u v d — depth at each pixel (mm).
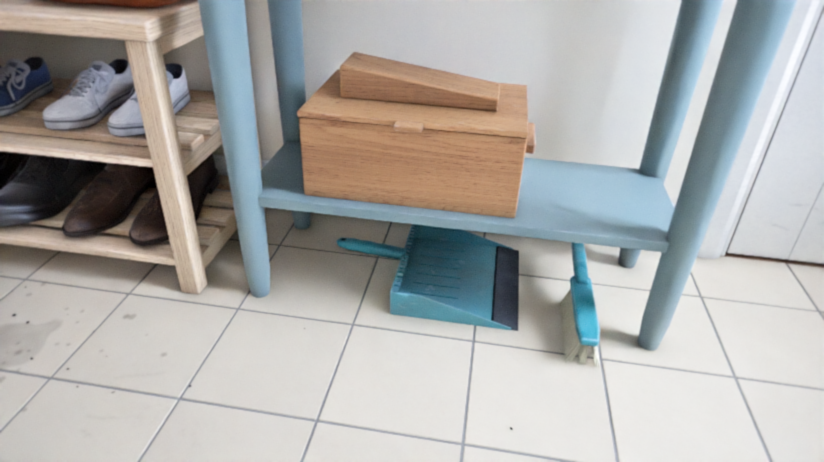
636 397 835
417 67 898
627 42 977
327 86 922
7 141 907
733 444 771
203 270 1005
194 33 897
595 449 757
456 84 860
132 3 805
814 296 1055
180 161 888
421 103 860
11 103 997
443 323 959
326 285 1035
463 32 1013
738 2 654
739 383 866
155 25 764
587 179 983
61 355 869
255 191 887
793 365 901
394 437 763
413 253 1125
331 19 1039
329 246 1142
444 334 936
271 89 1130
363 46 1056
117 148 898
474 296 1016
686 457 751
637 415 807
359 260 1105
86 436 749
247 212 899
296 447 745
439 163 835
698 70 898
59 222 1059
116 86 1033
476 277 1063
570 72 1019
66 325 925
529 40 1002
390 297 956
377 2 1011
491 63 1034
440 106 861
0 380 824
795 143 1020
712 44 957
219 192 1170
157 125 834
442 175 845
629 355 909
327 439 757
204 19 745
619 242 832
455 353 900
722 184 751
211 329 928
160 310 963
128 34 757
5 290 994
